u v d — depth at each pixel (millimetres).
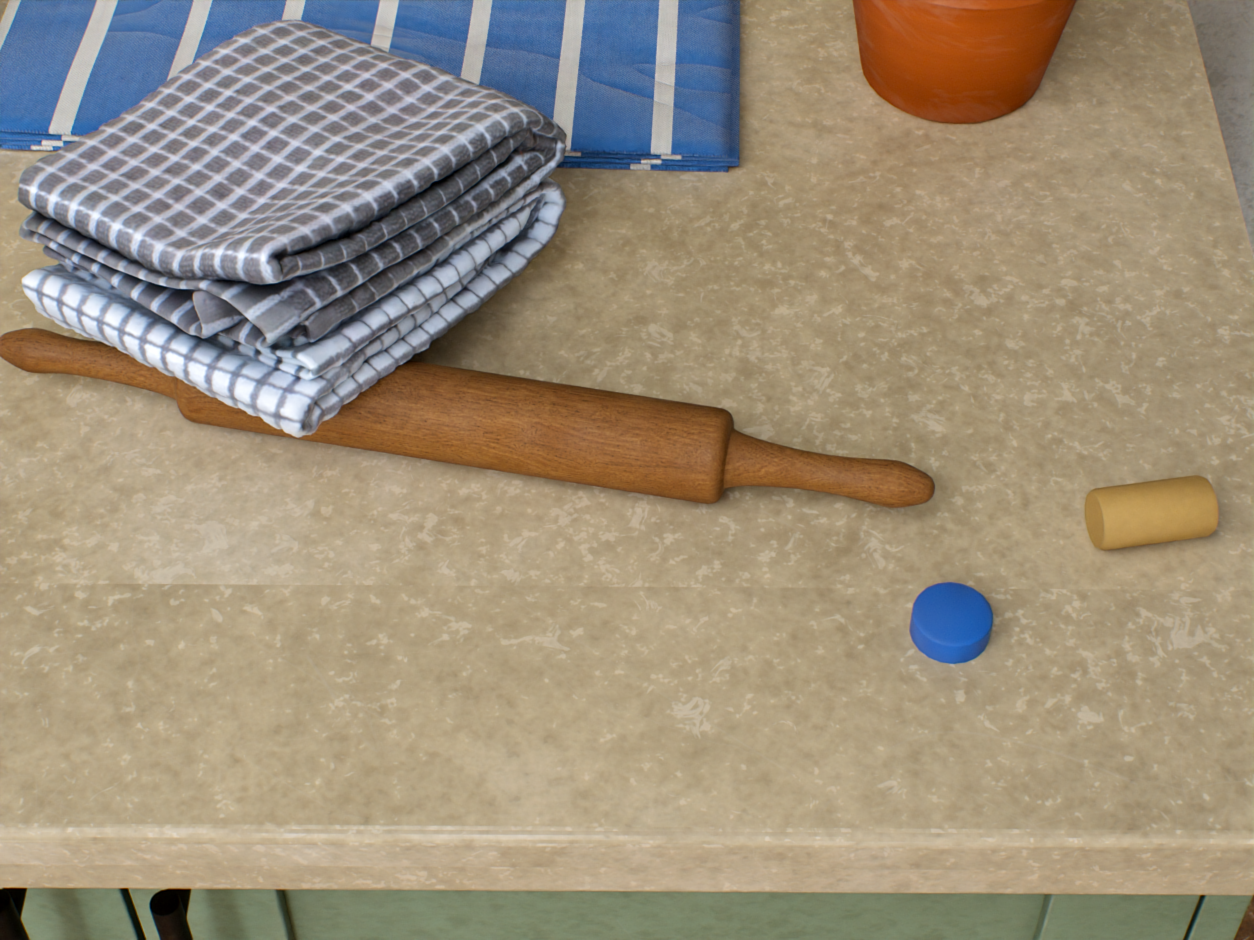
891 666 796
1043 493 850
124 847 754
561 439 827
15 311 915
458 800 758
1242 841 749
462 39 1020
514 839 750
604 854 756
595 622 809
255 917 914
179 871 766
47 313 850
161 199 820
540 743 774
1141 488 822
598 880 769
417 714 782
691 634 805
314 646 801
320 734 776
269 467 858
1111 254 939
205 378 810
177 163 838
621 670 794
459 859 759
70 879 771
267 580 821
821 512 844
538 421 828
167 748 772
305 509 844
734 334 907
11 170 973
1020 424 874
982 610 798
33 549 831
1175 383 889
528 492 850
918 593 818
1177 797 759
